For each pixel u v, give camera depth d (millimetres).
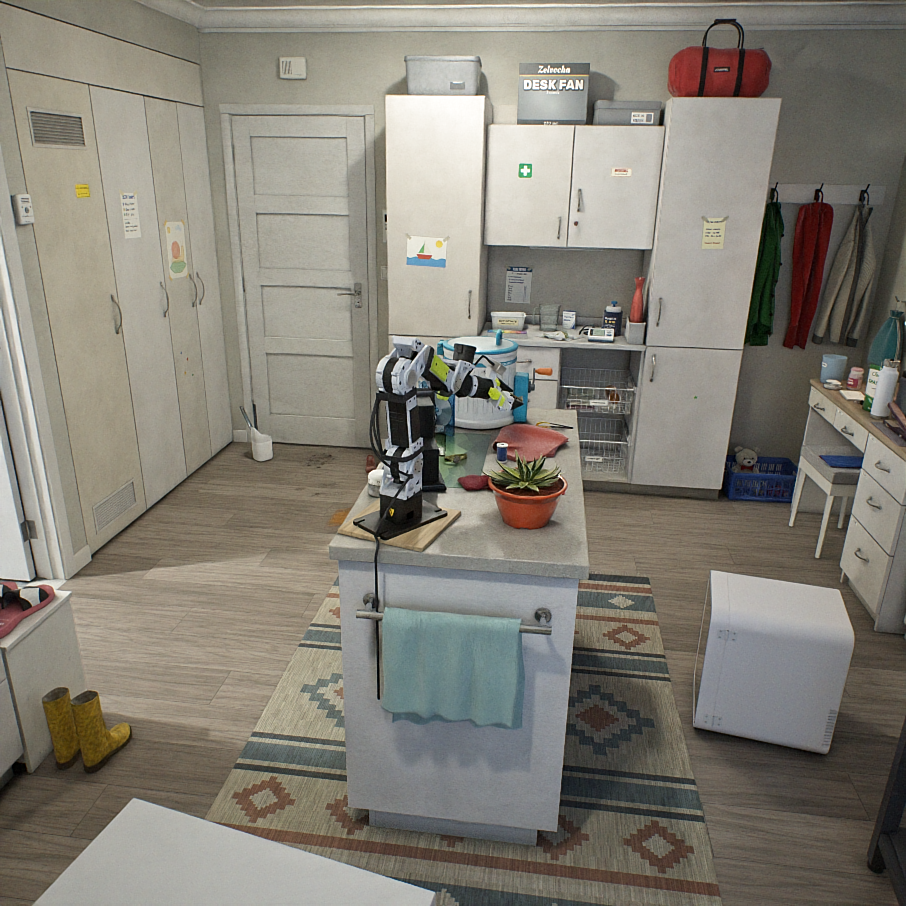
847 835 2123
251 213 4601
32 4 2943
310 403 4998
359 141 4376
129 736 2428
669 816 2170
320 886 985
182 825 1073
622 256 4395
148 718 2528
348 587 1821
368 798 2045
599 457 4325
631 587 3383
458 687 1767
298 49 4247
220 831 1065
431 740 1949
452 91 3851
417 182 3907
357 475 4596
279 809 2170
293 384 4967
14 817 2133
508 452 2344
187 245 4312
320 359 4882
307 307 4774
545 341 4097
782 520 4090
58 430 3262
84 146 3316
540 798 1968
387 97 3785
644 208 3939
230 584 3357
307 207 4545
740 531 3953
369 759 1998
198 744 2417
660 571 3535
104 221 3502
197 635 2984
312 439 5071
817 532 3957
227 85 4362
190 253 4354
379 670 1833
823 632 2270
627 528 3964
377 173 4422
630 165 3876
